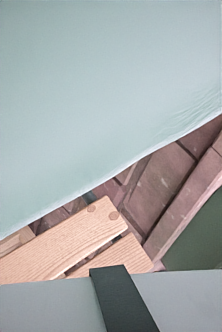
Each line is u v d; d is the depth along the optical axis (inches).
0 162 12.19
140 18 11.50
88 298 2.93
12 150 12.13
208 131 42.78
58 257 28.95
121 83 13.38
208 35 14.99
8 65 9.49
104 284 3.04
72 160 14.95
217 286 3.03
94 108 13.40
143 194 55.17
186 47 14.55
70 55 10.67
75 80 11.61
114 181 57.59
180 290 2.98
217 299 2.84
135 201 57.31
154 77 14.59
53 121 12.41
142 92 14.80
